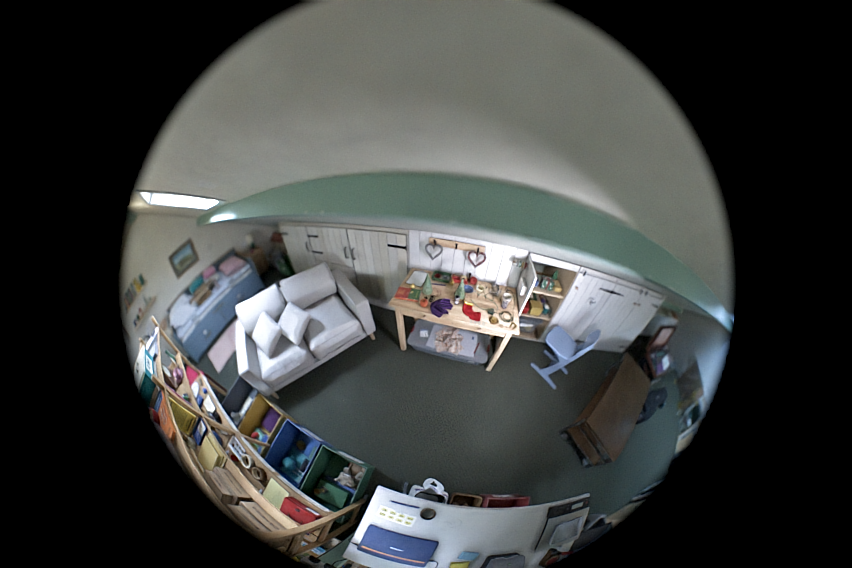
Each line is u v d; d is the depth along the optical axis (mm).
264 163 376
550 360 1808
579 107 112
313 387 1512
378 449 1132
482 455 1092
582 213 387
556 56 53
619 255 362
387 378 1700
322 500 604
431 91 174
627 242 348
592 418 848
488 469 978
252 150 278
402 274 1999
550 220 415
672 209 132
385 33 66
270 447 728
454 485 884
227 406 869
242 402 1090
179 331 908
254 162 351
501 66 102
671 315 1294
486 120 218
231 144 207
